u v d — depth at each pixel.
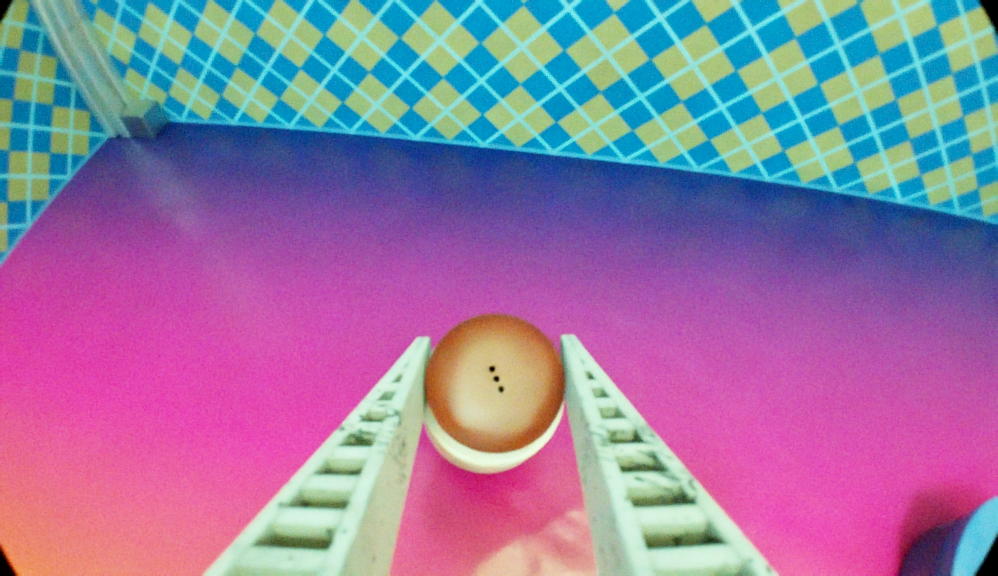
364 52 0.353
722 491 0.242
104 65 0.381
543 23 0.313
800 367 0.283
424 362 0.134
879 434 0.256
